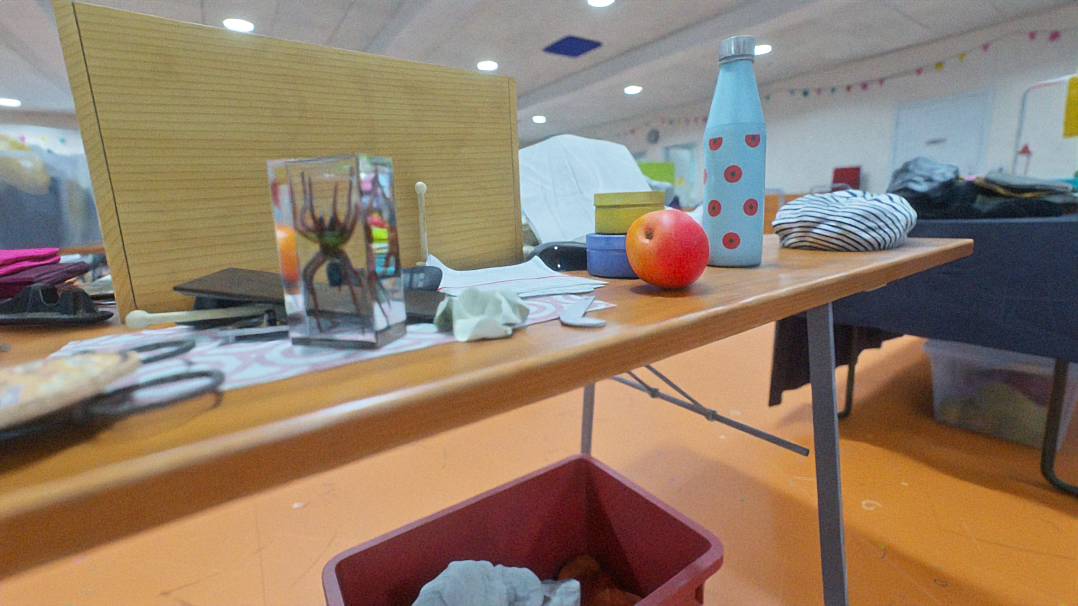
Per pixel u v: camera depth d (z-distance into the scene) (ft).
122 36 1.126
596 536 3.247
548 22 16.495
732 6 15.726
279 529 4.017
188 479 0.514
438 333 0.964
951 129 20.049
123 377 0.596
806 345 5.708
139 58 1.148
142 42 1.149
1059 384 4.046
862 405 5.956
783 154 26.055
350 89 1.458
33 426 0.560
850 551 3.516
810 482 4.388
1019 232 3.425
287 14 14.920
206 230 1.267
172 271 1.231
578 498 3.340
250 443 0.548
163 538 3.970
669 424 5.683
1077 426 5.257
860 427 5.392
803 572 3.335
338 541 3.840
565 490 3.277
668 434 5.436
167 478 0.503
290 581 3.436
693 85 26.255
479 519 2.889
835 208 2.181
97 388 0.558
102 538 0.477
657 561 2.762
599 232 1.668
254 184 1.325
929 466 4.573
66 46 1.073
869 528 3.752
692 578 2.215
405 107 1.573
